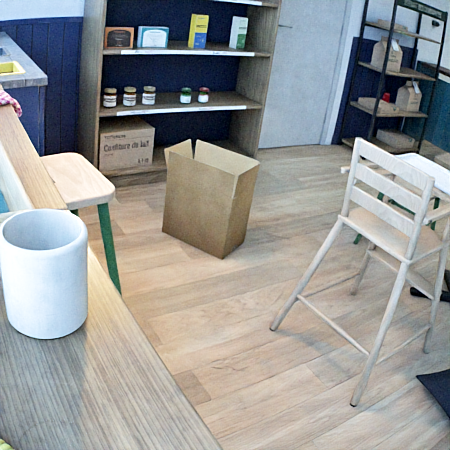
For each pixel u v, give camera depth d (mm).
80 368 394
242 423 1558
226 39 3194
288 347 1921
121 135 2839
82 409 356
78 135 3002
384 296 2298
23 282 385
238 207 2361
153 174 3073
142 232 2567
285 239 2679
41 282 385
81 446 324
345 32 3692
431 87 4267
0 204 590
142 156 2992
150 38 2654
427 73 4276
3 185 646
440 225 3097
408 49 4164
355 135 4350
